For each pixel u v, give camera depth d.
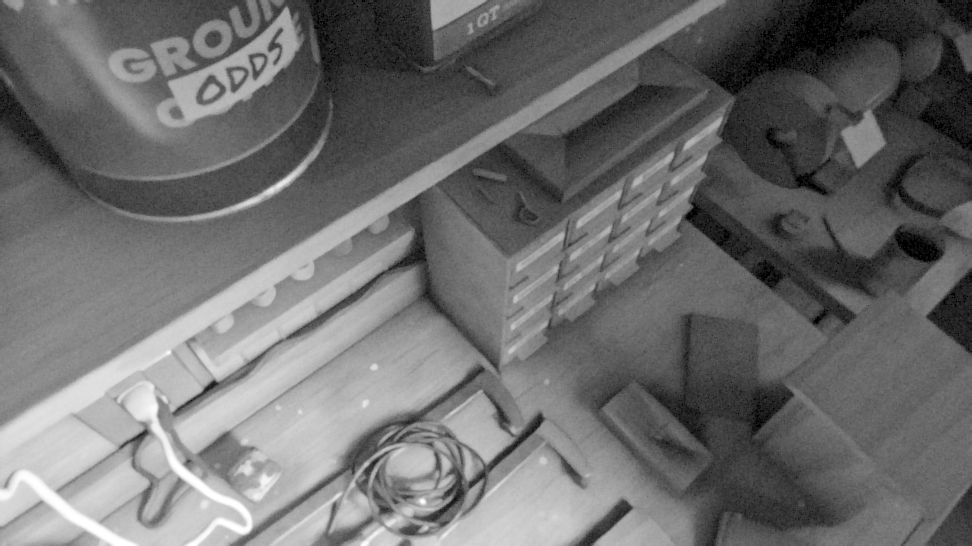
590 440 0.930
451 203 0.777
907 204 1.189
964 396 0.756
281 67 0.341
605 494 0.892
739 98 1.098
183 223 0.377
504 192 0.787
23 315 0.345
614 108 0.835
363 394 0.959
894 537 0.870
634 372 0.984
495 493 0.890
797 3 1.357
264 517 0.869
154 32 0.281
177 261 0.364
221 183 0.361
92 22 0.269
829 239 1.165
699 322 1.020
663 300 1.049
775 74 1.053
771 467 0.915
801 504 0.890
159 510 0.870
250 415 0.937
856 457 0.769
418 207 0.909
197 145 0.335
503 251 0.743
